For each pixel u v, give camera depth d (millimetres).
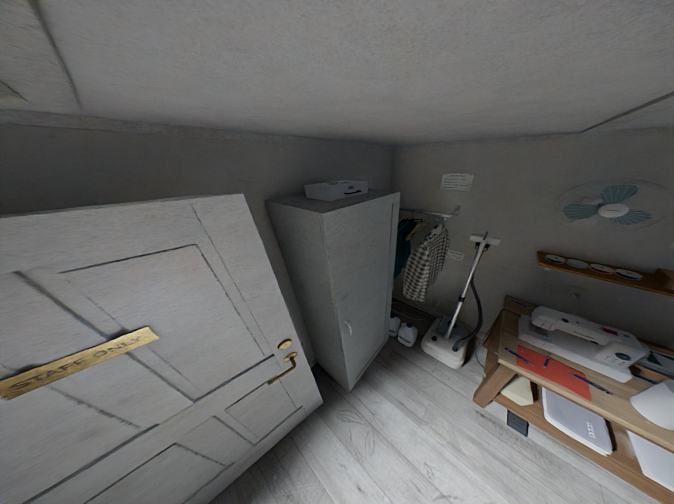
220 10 136
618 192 811
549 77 262
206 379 649
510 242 1262
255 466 1037
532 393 1196
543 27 160
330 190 724
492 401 1296
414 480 983
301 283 964
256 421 918
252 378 779
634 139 802
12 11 118
